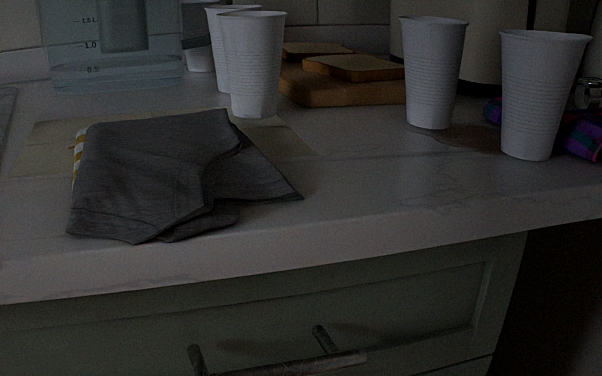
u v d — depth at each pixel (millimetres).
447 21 441
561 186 312
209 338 392
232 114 549
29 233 346
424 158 388
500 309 387
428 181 348
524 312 694
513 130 363
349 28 824
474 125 452
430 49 417
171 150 408
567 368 604
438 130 446
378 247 320
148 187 351
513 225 318
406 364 404
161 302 369
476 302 392
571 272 593
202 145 412
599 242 545
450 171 359
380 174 368
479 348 404
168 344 393
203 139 424
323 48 709
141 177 366
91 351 393
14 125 603
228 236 314
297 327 392
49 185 419
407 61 447
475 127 447
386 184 351
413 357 402
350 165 390
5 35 839
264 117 524
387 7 822
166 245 315
